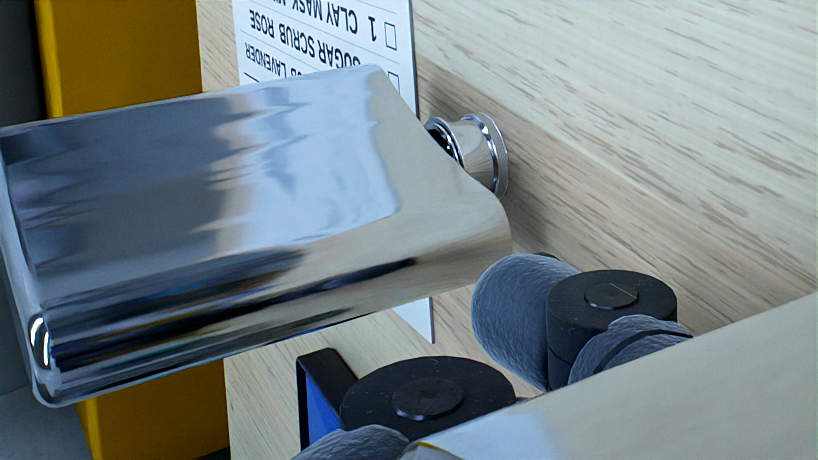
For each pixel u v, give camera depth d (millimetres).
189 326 229
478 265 265
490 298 216
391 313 396
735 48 216
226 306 233
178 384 729
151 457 731
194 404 739
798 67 202
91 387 221
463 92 322
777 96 208
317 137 293
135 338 223
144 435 725
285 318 240
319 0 413
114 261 238
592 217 270
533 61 285
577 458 83
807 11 198
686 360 103
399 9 351
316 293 243
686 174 235
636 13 243
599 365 186
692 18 226
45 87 692
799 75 202
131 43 661
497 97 304
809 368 94
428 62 340
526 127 293
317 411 442
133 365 224
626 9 246
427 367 153
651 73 241
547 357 204
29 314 220
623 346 187
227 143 285
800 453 78
